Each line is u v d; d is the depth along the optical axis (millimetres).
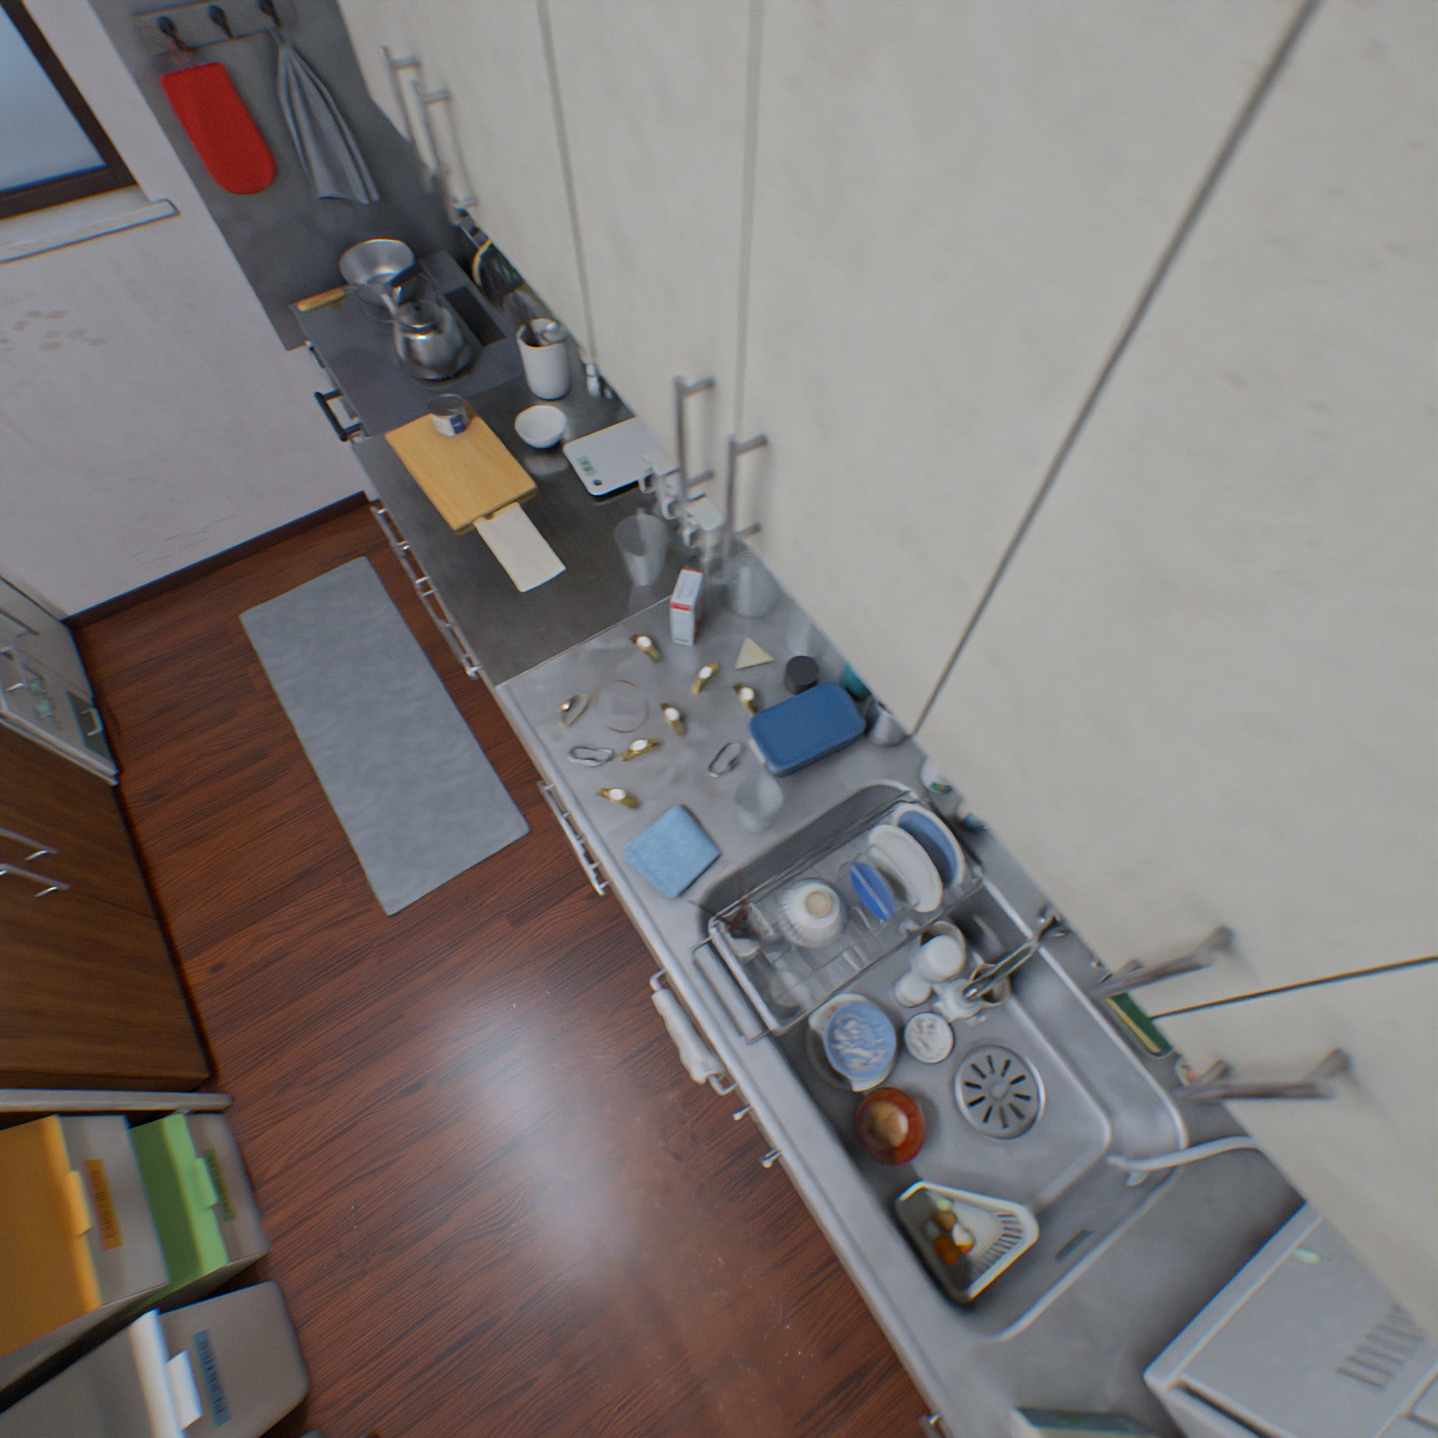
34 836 1762
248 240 1978
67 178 1787
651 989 2058
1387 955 445
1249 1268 1071
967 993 1098
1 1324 1202
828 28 452
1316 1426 797
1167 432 398
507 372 1974
